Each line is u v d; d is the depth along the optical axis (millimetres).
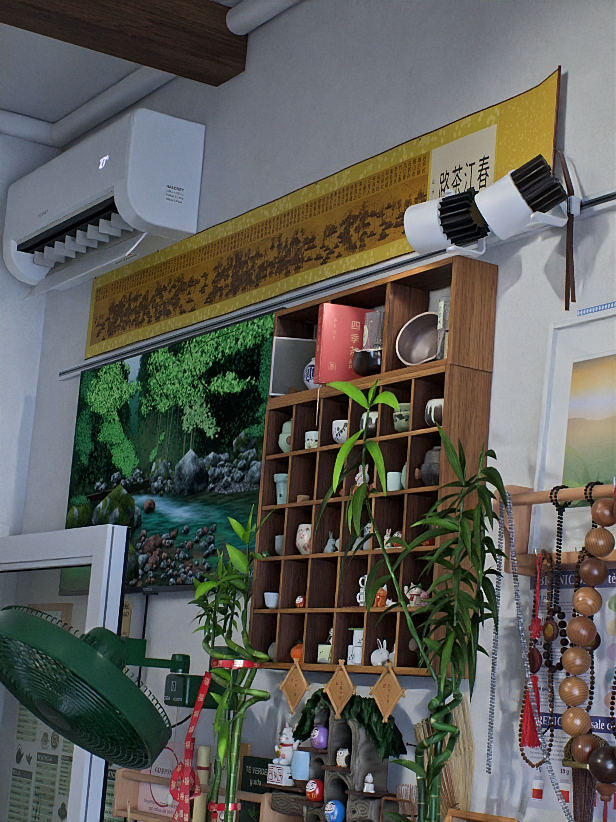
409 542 2991
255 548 3442
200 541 3740
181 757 3698
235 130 4063
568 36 2971
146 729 3274
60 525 4605
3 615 3343
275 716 3459
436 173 3261
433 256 3196
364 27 3602
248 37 4084
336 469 2948
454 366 2955
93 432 4357
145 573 3955
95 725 3308
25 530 4822
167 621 3953
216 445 3748
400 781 3045
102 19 3860
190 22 3993
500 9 3168
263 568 3435
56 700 3312
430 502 3028
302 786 3148
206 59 4010
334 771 3056
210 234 4078
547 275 2912
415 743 3024
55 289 4843
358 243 3469
